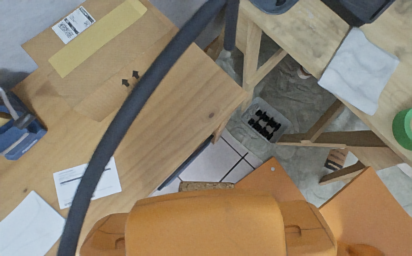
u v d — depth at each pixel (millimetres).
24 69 525
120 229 191
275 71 1351
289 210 204
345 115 1320
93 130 492
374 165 702
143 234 88
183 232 88
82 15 418
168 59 55
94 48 405
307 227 180
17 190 463
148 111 504
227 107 513
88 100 404
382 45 581
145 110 504
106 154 52
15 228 446
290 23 580
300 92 1335
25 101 497
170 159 488
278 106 1315
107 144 52
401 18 596
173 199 97
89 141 487
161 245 88
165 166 485
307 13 587
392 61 567
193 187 253
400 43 584
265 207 92
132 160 484
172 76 520
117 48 409
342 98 541
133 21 418
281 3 581
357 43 563
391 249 473
